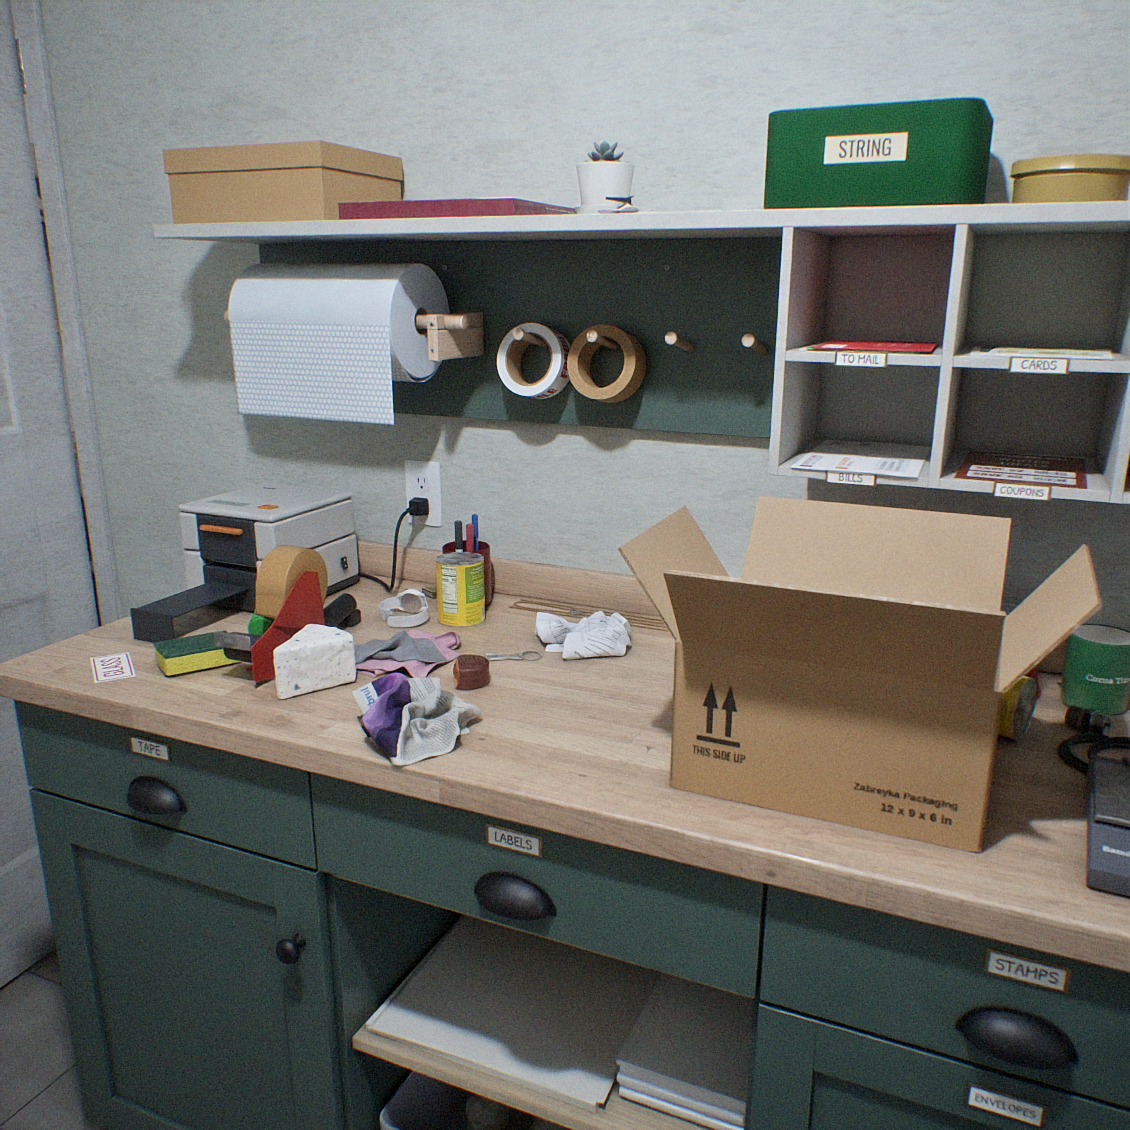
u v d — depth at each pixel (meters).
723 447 1.485
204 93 1.698
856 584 1.149
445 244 1.564
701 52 1.353
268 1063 1.366
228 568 1.583
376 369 1.448
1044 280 1.249
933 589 1.118
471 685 1.288
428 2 1.493
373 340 1.437
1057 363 1.050
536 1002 1.364
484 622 1.549
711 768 1.017
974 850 0.925
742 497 1.493
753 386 1.423
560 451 1.598
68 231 1.896
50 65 1.818
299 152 1.384
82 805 1.374
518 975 1.418
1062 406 1.278
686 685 1.004
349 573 1.714
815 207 1.138
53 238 1.910
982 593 1.099
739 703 0.985
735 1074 1.180
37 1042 1.892
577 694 1.279
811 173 1.129
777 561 1.192
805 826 0.970
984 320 1.289
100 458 2.024
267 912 1.285
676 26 1.358
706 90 1.363
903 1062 0.951
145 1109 1.516
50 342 1.964
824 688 0.944
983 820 0.915
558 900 1.072
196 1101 1.459
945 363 1.097
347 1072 1.321
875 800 0.953
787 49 1.308
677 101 1.383
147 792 1.280
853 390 1.379
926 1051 0.941
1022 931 0.847
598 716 1.214
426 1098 1.503
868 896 0.898
